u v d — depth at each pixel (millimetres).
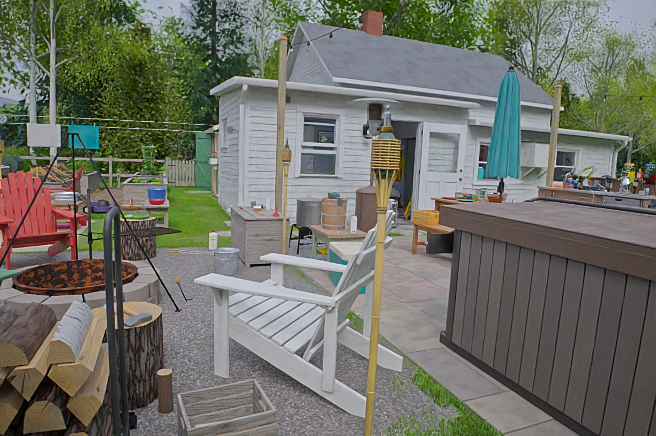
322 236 4624
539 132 9428
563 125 34456
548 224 2087
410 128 10615
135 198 9113
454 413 2082
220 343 2322
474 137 8783
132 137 15859
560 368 1991
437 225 5479
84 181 11674
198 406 1848
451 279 2801
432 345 2873
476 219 2517
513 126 5197
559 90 7759
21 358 1225
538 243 2092
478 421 1988
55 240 4454
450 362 2631
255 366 2490
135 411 1979
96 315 2059
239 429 1657
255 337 2243
